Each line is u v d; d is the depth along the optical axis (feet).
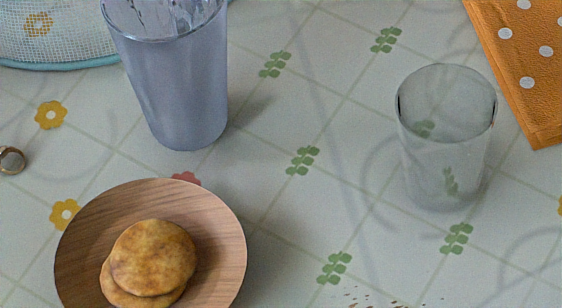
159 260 3.116
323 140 3.403
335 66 3.533
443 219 3.296
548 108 3.465
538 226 3.301
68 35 3.392
